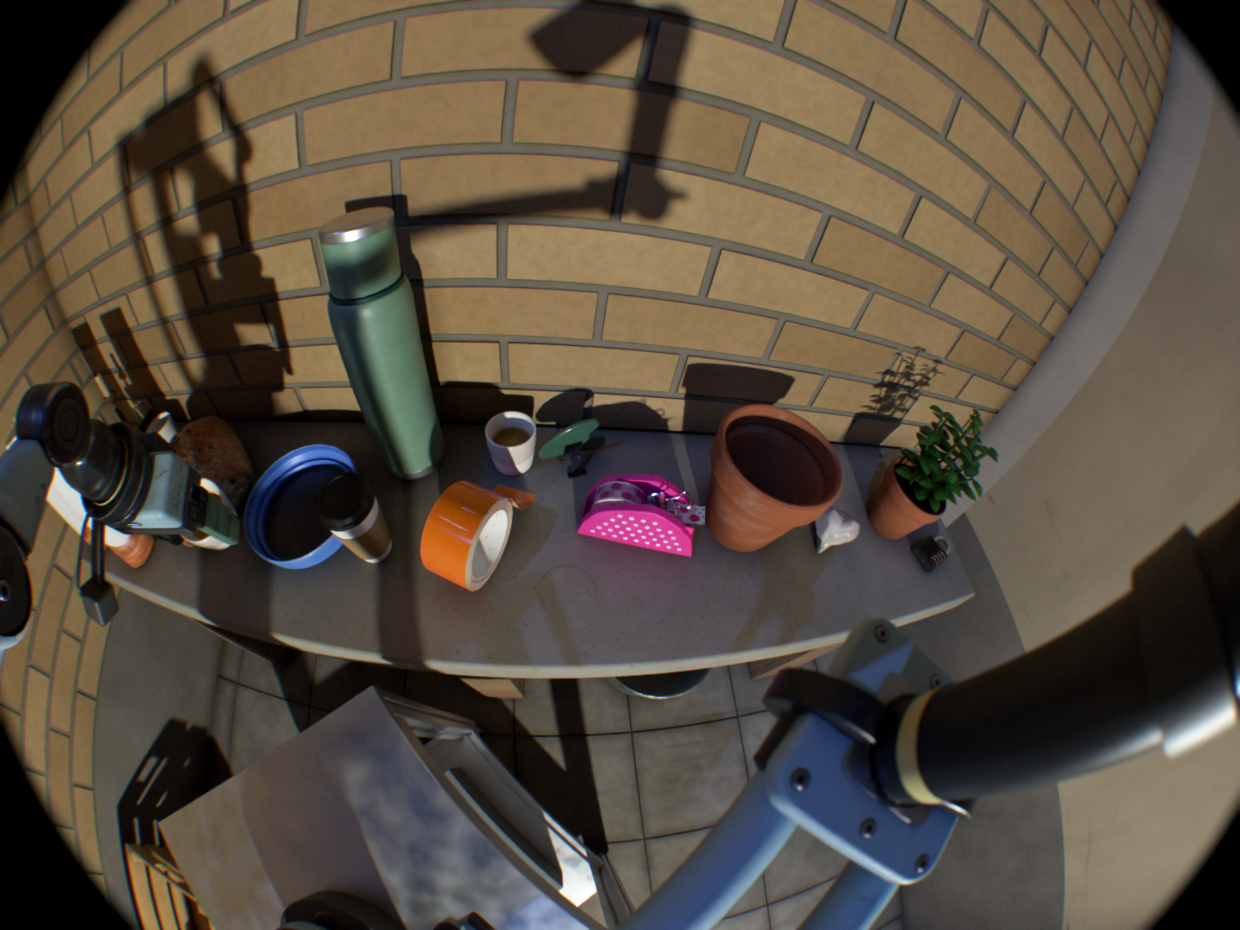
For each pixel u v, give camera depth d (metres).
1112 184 0.207
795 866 0.625
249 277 0.289
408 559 0.391
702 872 0.055
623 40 0.208
